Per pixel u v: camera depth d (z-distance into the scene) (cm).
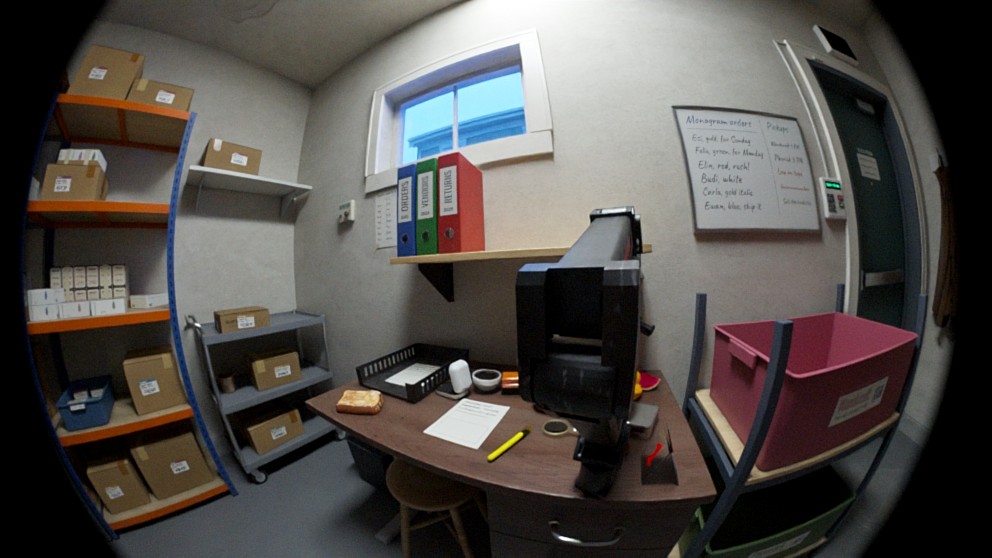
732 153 60.0
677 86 66.4
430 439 49.9
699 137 64.8
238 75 92.0
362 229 125.4
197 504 36.8
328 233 138.3
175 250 76.5
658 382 61.8
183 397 55.5
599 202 82.2
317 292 145.2
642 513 27.7
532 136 88.4
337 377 141.8
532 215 91.5
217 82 79.3
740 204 60.7
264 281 135.9
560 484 34.5
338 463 111.7
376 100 120.0
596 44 76.6
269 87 118.5
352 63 134.8
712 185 64.7
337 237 134.5
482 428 54.4
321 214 141.6
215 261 102.5
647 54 69.0
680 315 72.3
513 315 95.4
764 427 24.4
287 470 93.0
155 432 37.2
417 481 63.2
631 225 31.8
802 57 31.6
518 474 38.4
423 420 57.8
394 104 128.2
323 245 140.7
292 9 72.4
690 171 67.7
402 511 60.3
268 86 117.5
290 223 155.1
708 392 62.6
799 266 50.9
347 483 97.1
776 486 38.8
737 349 44.7
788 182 50.2
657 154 72.9
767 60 44.4
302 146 155.9
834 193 37.9
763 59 45.4
